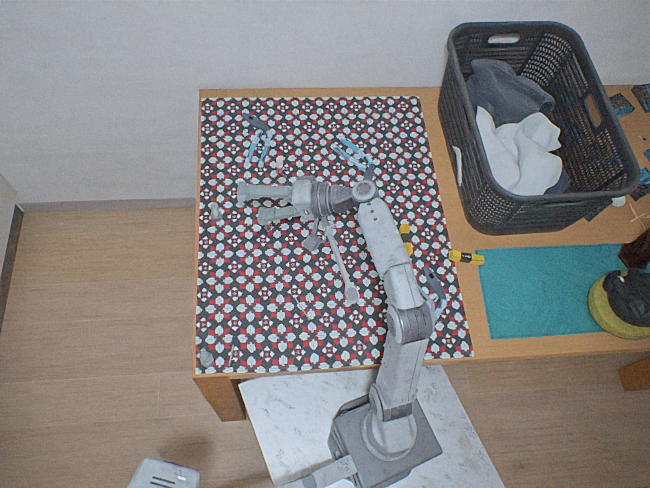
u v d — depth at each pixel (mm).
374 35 1552
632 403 2082
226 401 1565
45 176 2045
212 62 1594
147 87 1665
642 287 1324
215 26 1476
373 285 1394
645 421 2054
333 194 948
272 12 1449
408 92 1708
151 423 1915
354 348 1315
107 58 1546
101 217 2270
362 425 1164
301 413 1395
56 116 1749
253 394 1408
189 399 1962
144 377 1985
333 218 1474
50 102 1689
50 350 2003
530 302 1407
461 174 1493
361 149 1591
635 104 1761
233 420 1921
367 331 1337
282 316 1338
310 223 1464
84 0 1368
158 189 2193
